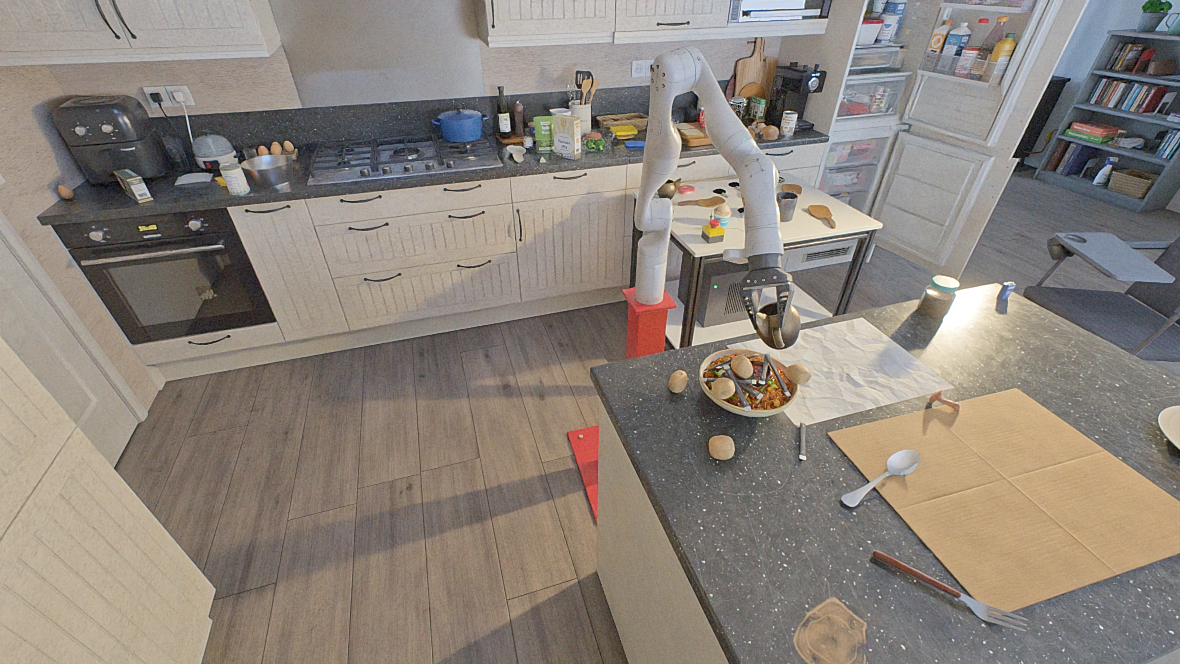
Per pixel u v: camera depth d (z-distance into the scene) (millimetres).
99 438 2081
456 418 2361
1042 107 4772
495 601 1692
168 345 2408
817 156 2922
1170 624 770
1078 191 4578
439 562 1801
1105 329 2153
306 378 2588
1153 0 4042
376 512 1963
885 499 940
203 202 2103
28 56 1906
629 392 1173
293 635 1611
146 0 1900
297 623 1639
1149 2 4011
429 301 2690
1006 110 2515
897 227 3187
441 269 2609
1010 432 1070
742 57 3077
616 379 1210
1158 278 2033
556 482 2073
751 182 1025
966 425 1086
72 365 2012
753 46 3060
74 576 1066
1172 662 1282
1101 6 4457
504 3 2238
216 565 1796
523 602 1689
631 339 1755
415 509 1973
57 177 2118
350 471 2120
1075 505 929
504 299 2823
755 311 1056
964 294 1511
